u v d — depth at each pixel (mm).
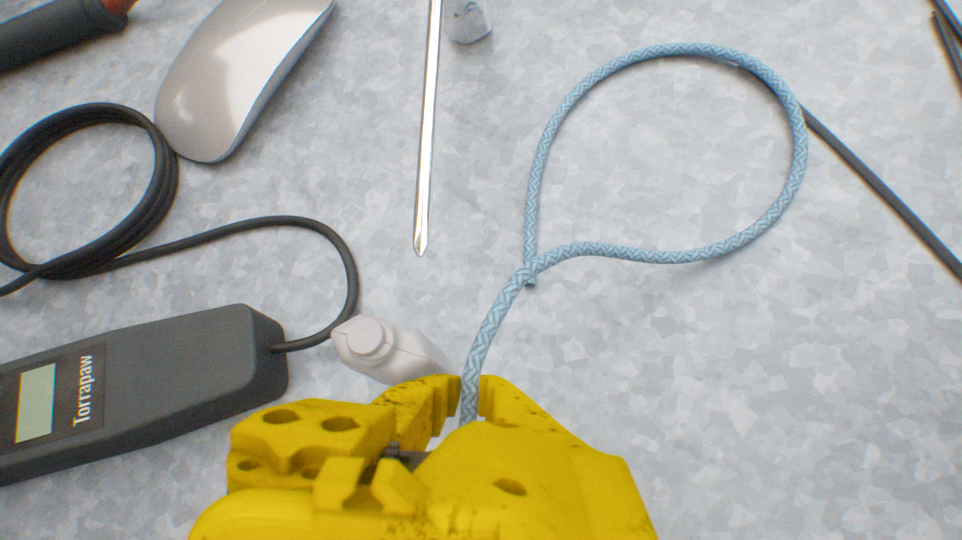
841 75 244
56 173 317
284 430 94
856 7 253
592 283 235
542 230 247
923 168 224
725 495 200
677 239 234
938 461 190
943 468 189
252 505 77
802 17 257
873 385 202
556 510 85
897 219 219
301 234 271
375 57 299
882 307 210
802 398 205
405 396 148
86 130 324
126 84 330
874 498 190
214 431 246
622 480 101
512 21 289
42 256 299
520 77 276
